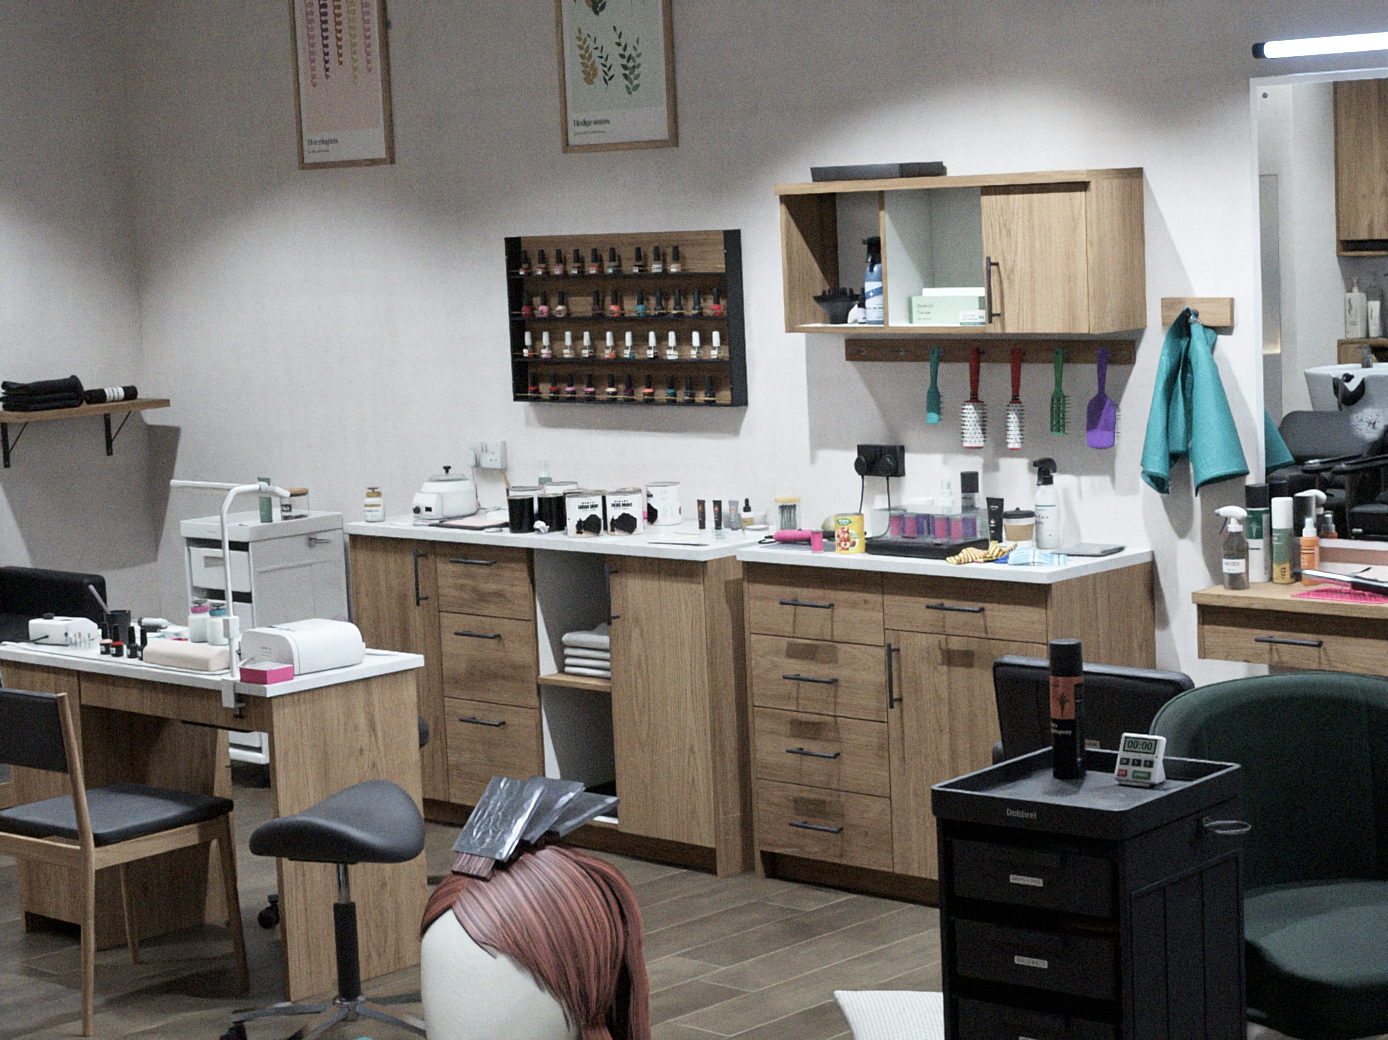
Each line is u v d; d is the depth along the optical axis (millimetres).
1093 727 5775
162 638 7370
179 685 6836
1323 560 6812
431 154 8862
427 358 8989
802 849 7522
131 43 9878
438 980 2367
